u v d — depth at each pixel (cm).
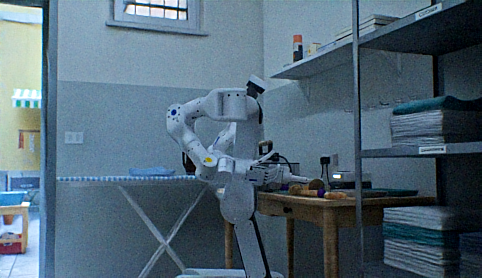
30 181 883.1
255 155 220.0
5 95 989.3
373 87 242.4
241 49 361.5
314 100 296.7
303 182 271.8
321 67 275.8
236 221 210.6
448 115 156.4
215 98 199.0
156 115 333.3
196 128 344.3
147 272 297.1
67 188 308.0
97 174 315.7
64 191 307.2
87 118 315.1
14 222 809.4
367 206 192.5
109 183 285.5
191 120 209.3
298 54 289.0
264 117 366.1
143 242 325.3
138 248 323.7
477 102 164.0
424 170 208.6
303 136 309.1
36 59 1016.3
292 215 212.9
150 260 306.4
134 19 338.1
